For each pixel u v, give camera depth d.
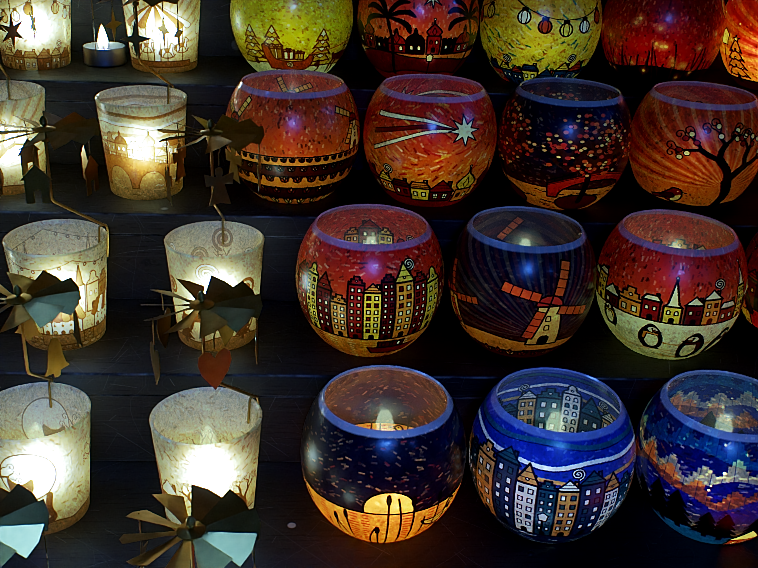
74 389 0.655
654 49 0.861
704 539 0.646
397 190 0.791
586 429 0.698
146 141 0.764
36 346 0.710
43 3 0.841
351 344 0.702
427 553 0.637
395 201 0.812
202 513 0.535
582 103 0.761
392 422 0.702
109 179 0.798
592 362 0.727
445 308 0.800
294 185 0.773
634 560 0.639
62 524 0.639
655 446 0.640
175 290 0.706
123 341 0.728
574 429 0.703
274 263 0.787
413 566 0.625
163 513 0.663
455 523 0.666
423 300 0.692
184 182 0.834
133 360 0.702
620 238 0.719
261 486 0.695
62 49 0.872
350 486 0.602
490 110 0.782
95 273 0.698
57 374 0.595
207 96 0.848
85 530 0.644
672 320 0.697
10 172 0.778
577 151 0.764
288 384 0.695
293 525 0.657
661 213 0.764
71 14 0.930
